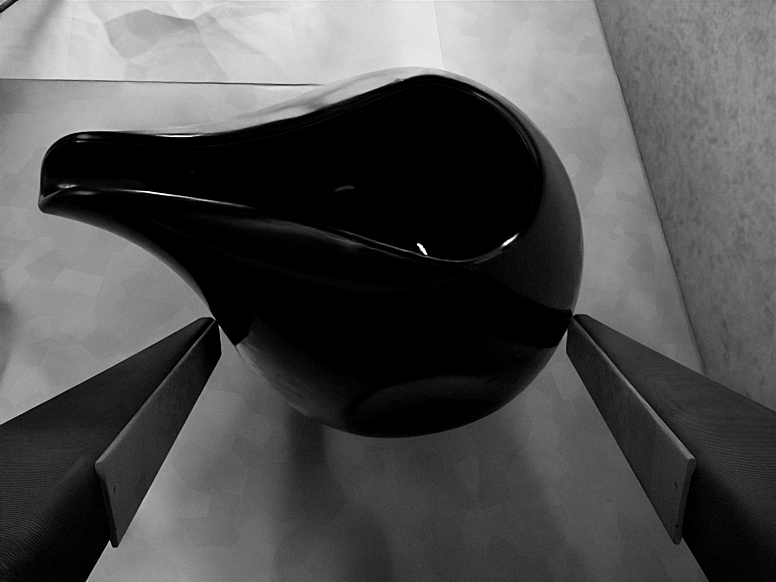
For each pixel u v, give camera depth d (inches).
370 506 7.55
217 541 7.17
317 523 7.39
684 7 10.11
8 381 7.48
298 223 4.70
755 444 3.78
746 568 3.16
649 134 11.25
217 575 7.05
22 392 7.46
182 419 5.15
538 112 10.12
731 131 9.23
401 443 7.87
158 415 4.62
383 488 7.64
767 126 8.55
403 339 4.97
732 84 9.16
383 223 8.55
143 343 7.87
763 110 8.61
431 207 8.39
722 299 9.62
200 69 9.47
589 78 10.54
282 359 5.29
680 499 3.80
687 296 10.45
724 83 9.32
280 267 4.79
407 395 5.73
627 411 4.65
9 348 7.62
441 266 4.74
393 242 8.61
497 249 4.86
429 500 7.67
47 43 9.26
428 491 7.71
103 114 8.97
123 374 4.88
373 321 4.92
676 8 10.31
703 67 9.75
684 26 10.14
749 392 9.17
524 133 5.33
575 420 8.31
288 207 7.80
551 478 7.98
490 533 7.63
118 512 3.94
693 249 10.23
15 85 8.94
